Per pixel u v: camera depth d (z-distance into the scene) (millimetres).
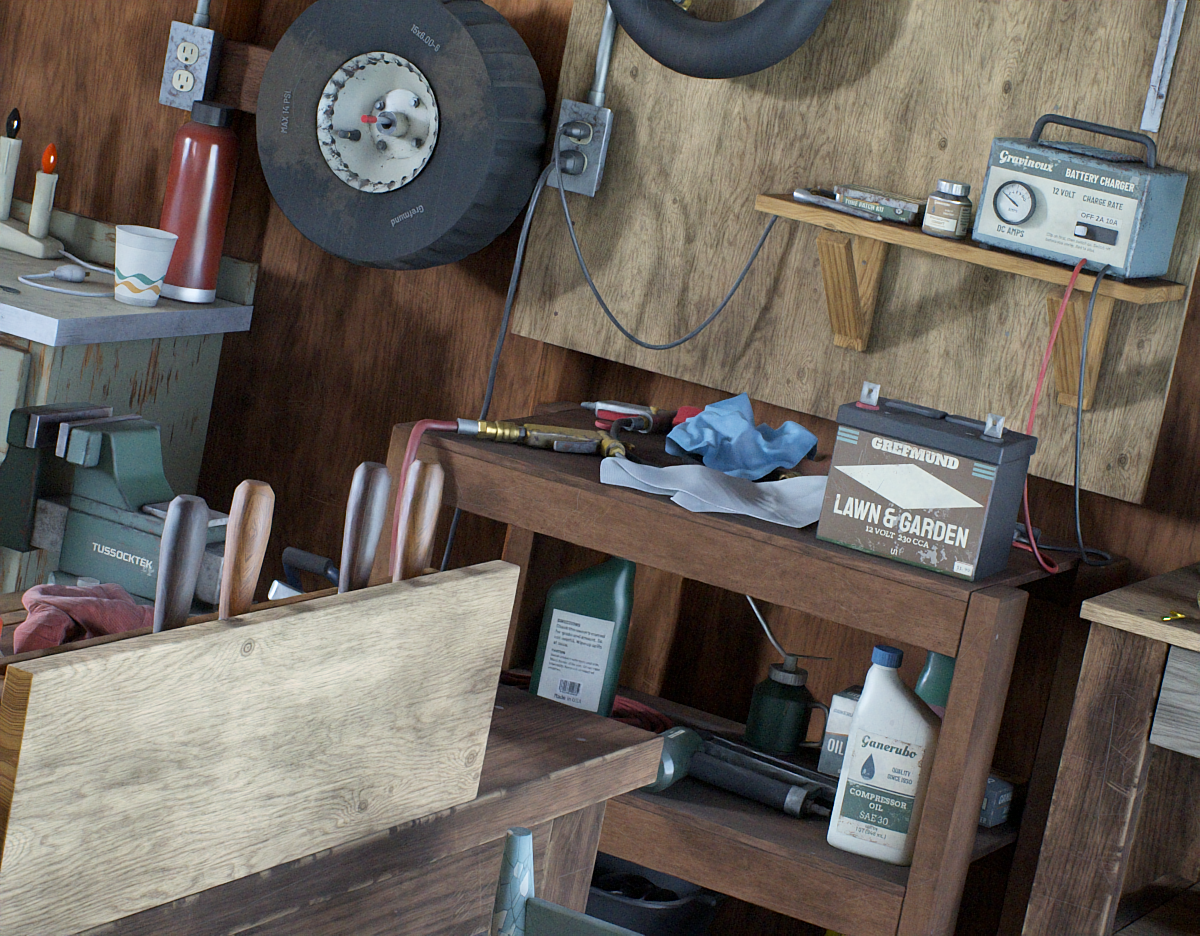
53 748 1930
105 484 2747
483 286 4659
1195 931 3863
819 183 4312
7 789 1908
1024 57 4176
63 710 1929
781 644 4497
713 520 3891
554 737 2618
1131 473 4155
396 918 2409
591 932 2241
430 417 4713
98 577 2756
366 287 4744
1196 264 4105
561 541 4468
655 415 4287
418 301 4707
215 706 2073
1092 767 3749
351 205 4468
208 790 2091
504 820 2467
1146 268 4023
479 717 2391
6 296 4422
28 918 1951
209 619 2162
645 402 4561
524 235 4369
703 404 4522
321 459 4799
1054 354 4108
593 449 4098
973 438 3787
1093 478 4177
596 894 4073
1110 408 4160
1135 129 4119
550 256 4494
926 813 3799
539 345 4627
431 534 2345
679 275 4411
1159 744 3709
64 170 4960
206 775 2085
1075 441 3977
